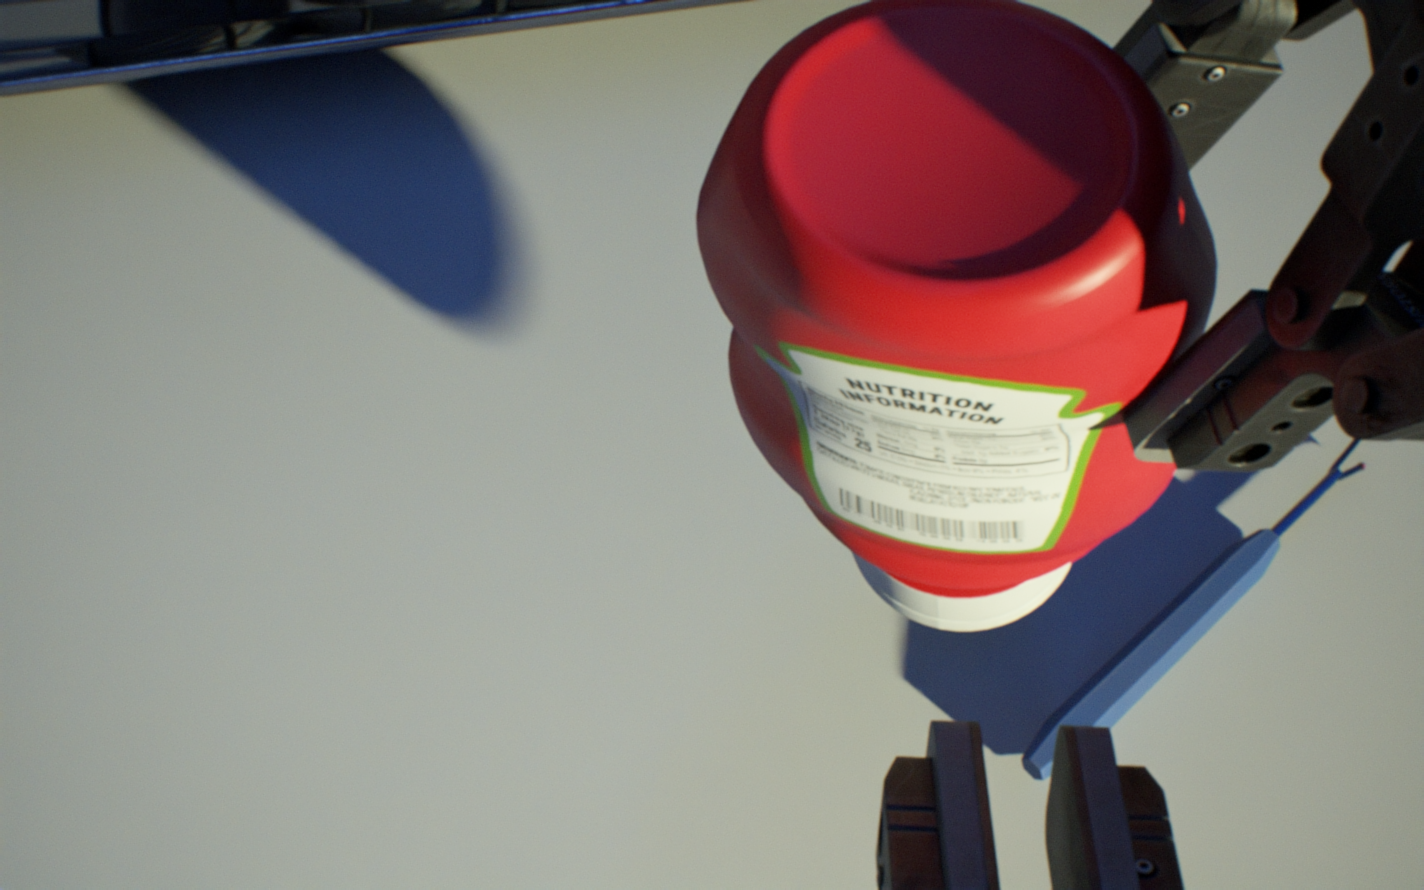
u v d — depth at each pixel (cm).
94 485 54.8
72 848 50.3
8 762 51.3
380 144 59.9
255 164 59.6
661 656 52.8
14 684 52.2
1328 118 60.8
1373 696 52.5
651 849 50.5
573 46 61.7
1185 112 40.5
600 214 58.9
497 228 58.7
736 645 52.9
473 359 56.7
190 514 54.5
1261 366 37.6
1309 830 50.9
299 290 57.7
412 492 54.8
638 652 52.8
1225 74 39.9
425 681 52.4
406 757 51.5
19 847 50.3
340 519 54.4
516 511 54.6
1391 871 50.4
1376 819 51.0
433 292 57.7
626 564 53.9
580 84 61.0
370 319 57.3
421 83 61.0
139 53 57.2
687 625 53.2
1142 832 35.7
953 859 34.5
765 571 53.9
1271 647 53.1
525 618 53.2
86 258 58.0
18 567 53.7
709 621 53.2
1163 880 34.9
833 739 51.8
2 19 60.5
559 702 52.2
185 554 53.9
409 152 59.8
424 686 52.3
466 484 55.0
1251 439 38.5
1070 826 35.9
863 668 52.7
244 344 56.8
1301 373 36.9
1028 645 53.0
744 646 52.9
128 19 60.6
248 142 59.9
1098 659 52.9
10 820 50.6
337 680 52.4
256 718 51.9
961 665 52.8
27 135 59.9
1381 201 34.3
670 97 60.8
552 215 58.9
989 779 51.4
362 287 57.7
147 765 51.3
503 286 57.8
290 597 53.4
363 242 58.4
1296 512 54.2
